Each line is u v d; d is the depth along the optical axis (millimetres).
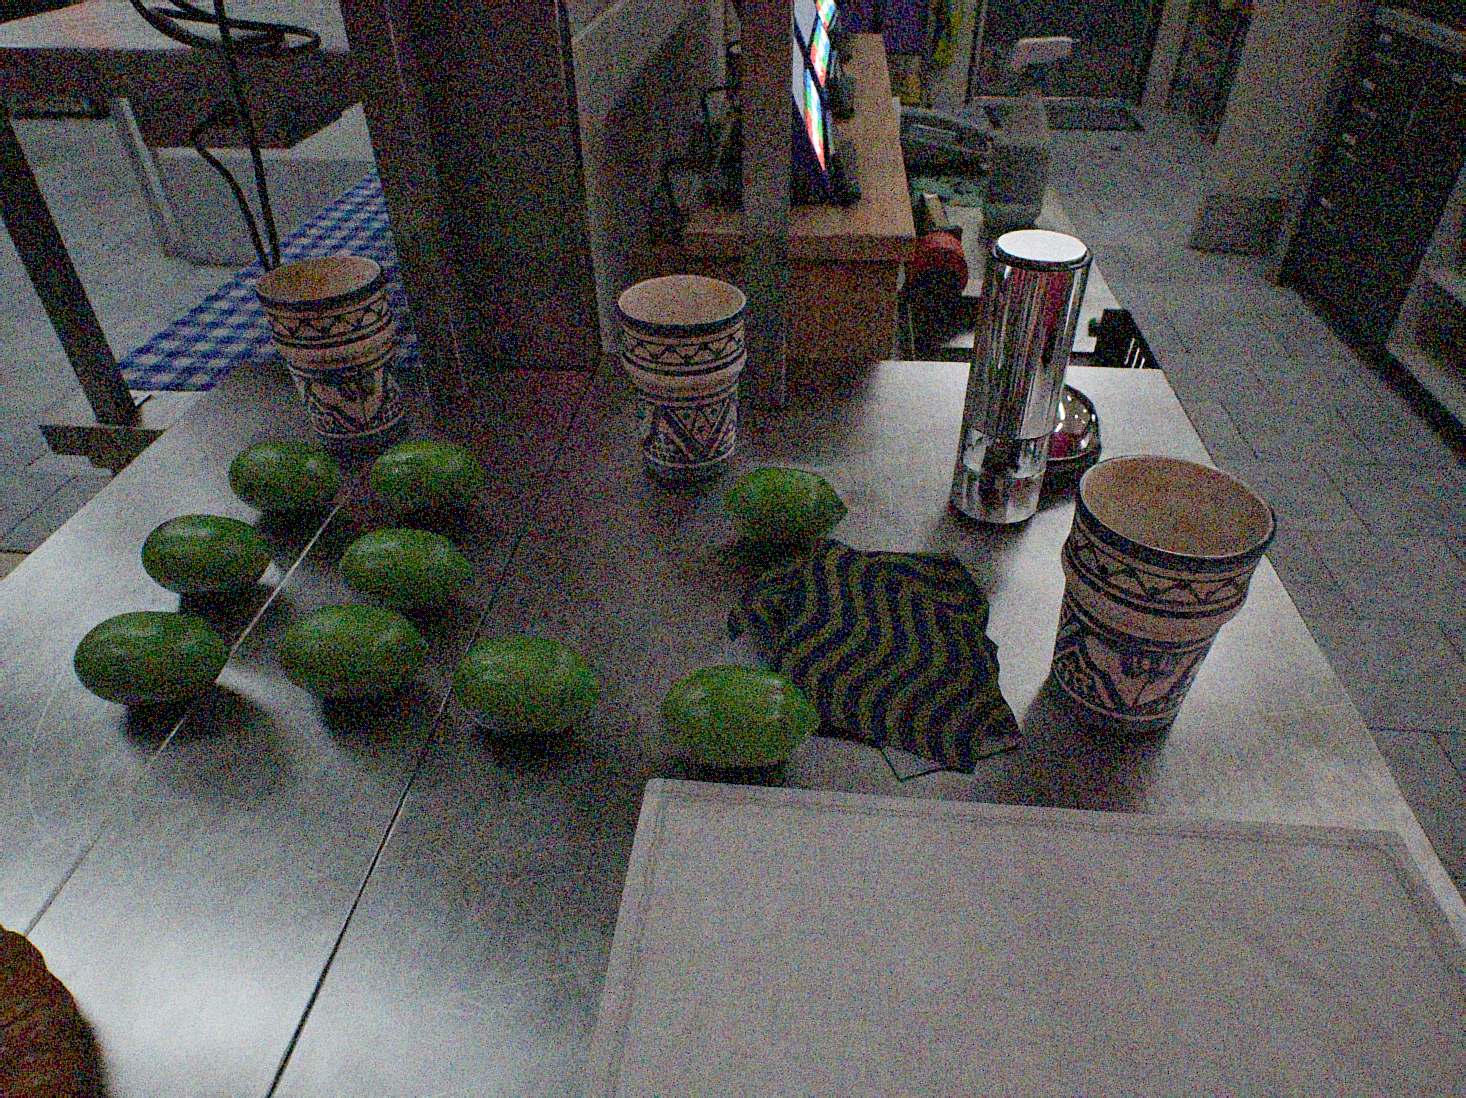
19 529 2423
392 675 458
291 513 595
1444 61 2693
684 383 576
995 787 430
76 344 993
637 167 908
